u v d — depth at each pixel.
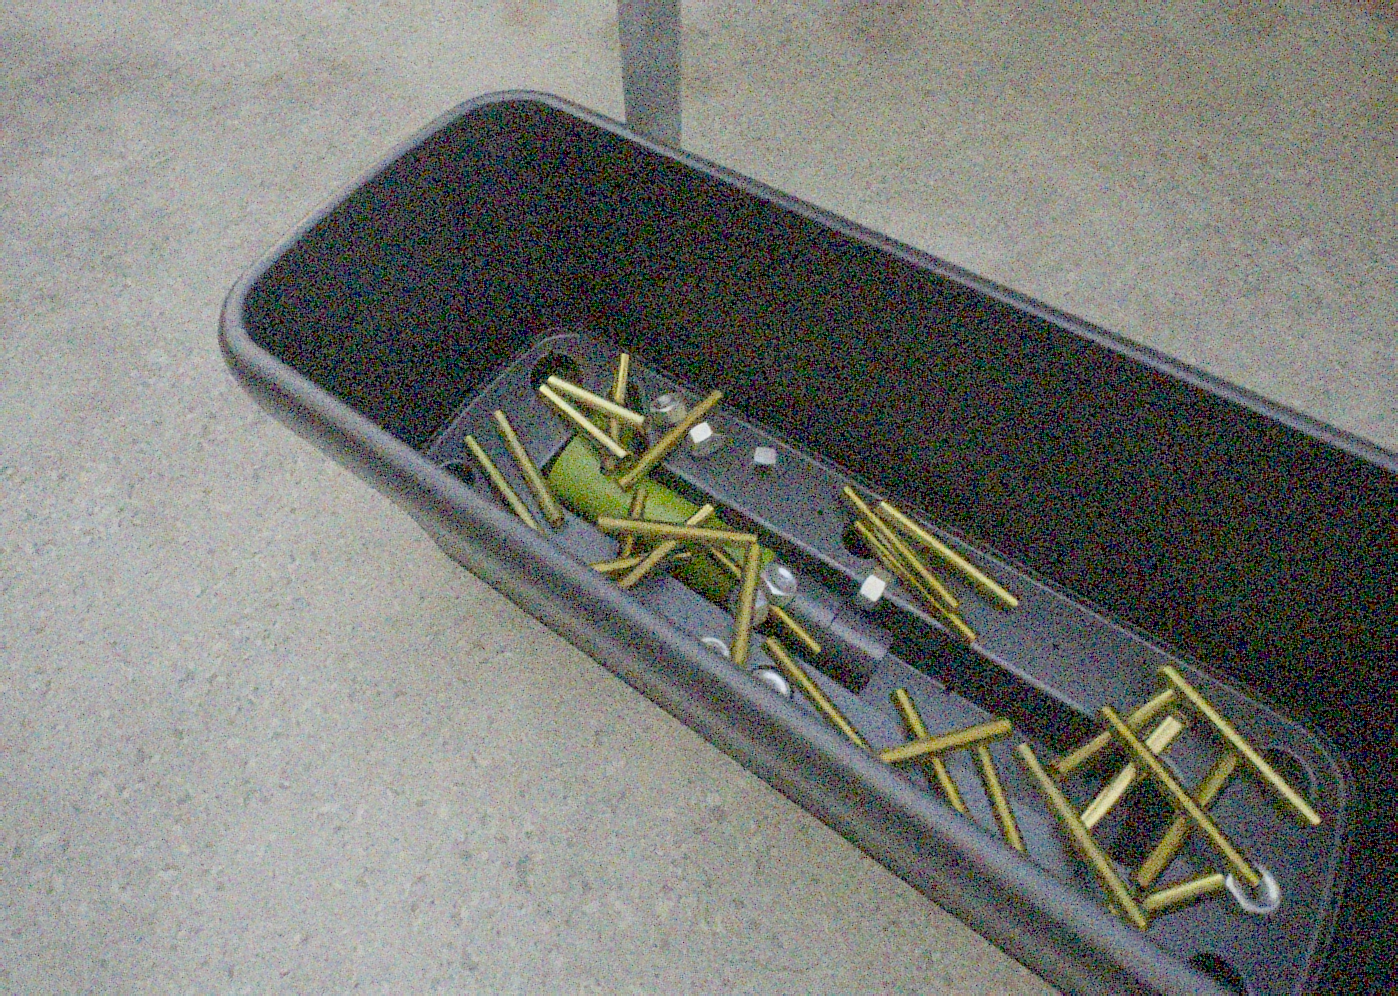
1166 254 0.590
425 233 0.404
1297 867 0.340
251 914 0.392
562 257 0.464
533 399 0.483
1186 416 0.300
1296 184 0.622
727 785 0.414
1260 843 0.345
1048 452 0.351
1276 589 0.329
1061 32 0.736
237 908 0.394
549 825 0.407
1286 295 0.566
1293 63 0.699
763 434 0.463
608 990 0.370
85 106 0.738
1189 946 0.327
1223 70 0.698
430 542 0.493
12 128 0.726
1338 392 0.522
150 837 0.412
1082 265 0.588
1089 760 0.357
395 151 0.374
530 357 0.499
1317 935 0.327
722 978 0.371
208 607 0.477
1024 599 0.405
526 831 0.406
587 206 0.423
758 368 0.431
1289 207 0.610
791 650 0.441
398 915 0.389
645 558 0.403
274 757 0.430
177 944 0.387
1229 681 0.377
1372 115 0.660
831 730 0.232
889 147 0.663
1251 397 0.285
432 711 0.440
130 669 0.459
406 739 0.432
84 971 0.383
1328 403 0.518
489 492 0.450
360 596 0.476
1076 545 0.380
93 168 0.692
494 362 0.487
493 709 0.439
